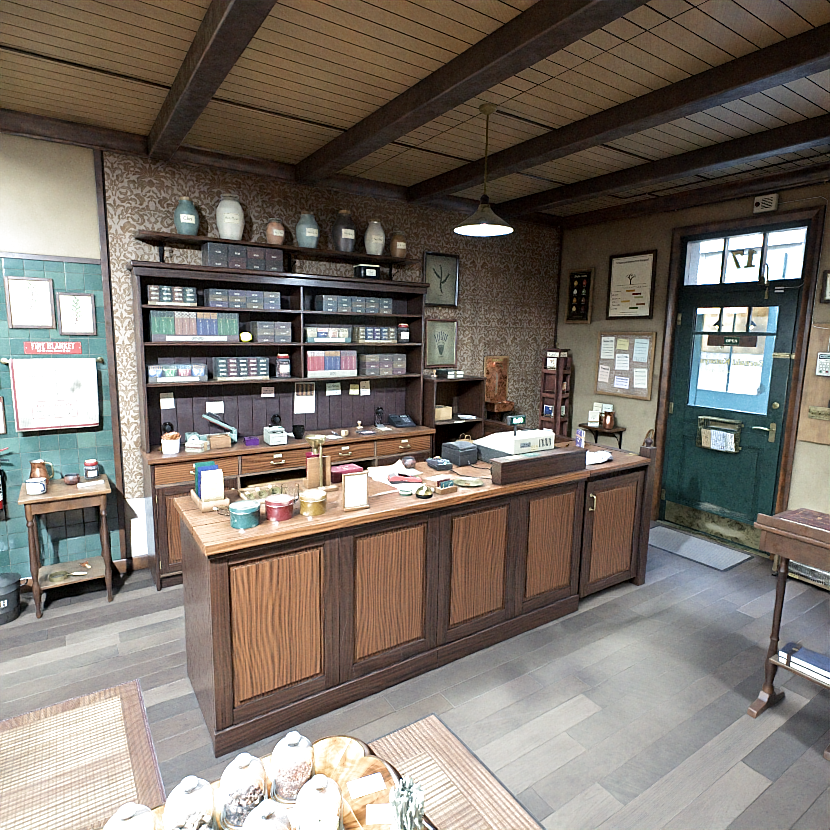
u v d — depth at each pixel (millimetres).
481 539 2842
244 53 2370
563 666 2806
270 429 3839
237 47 2082
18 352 3278
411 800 997
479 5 1988
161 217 3611
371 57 2384
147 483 3568
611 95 2718
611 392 5311
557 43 2009
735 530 4458
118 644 2924
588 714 2455
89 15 2101
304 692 2365
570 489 3191
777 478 4167
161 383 3512
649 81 2560
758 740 2317
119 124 3245
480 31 2163
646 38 2188
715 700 2567
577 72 2488
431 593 2696
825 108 2826
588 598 3531
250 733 2231
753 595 3614
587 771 2137
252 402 4099
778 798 2028
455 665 2797
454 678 2692
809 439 3919
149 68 2526
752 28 2103
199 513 2351
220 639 2119
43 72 2586
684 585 3739
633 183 3875
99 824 1865
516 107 2885
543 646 2980
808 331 3876
